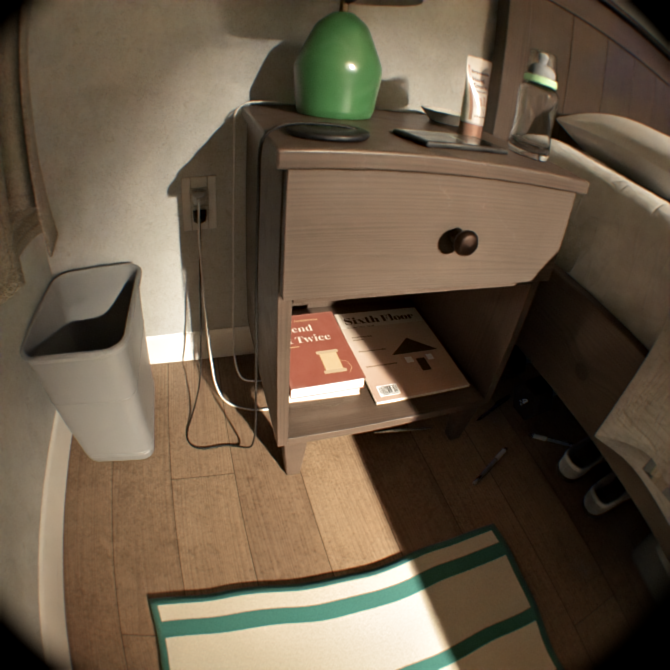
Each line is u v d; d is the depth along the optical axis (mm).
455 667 429
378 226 446
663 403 377
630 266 529
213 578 556
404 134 456
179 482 705
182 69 596
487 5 626
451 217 464
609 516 651
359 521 678
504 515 685
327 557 614
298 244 433
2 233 272
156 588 518
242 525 650
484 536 642
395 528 668
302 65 505
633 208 497
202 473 730
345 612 523
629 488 488
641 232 489
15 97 246
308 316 855
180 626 464
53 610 388
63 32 456
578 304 620
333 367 736
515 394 916
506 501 713
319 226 427
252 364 995
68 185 650
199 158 714
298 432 670
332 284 476
